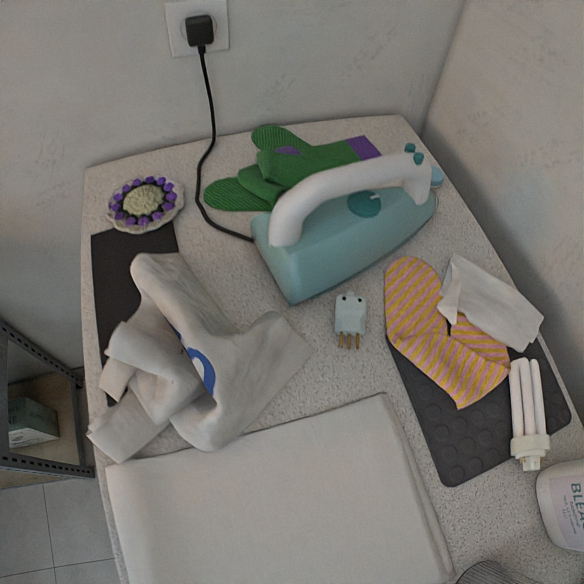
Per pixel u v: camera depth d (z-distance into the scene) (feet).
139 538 1.005
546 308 1.715
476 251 1.688
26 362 3.561
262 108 1.948
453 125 2.067
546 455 1.242
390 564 1.047
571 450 1.248
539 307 1.766
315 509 1.139
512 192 1.765
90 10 1.201
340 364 1.403
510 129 1.634
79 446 3.597
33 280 2.526
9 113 1.431
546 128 1.412
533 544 1.080
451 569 1.043
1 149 1.567
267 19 1.486
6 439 2.353
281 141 1.949
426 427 1.288
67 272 2.596
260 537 1.087
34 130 1.564
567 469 1.044
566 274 1.534
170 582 0.963
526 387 1.237
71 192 1.999
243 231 1.670
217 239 1.644
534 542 1.084
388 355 1.428
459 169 2.150
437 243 1.694
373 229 1.428
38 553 3.206
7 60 1.235
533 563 1.048
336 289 1.539
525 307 1.488
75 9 1.176
